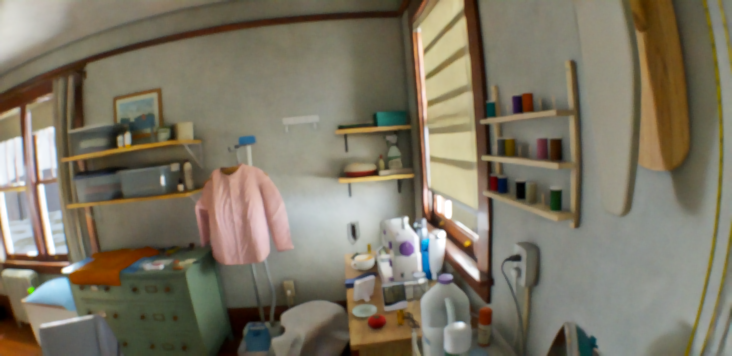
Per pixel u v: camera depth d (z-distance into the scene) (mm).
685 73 361
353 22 2261
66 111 1925
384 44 2307
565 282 741
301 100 2292
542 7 710
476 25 1070
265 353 2015
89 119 2088
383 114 2171
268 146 2305
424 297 1009
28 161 2016
